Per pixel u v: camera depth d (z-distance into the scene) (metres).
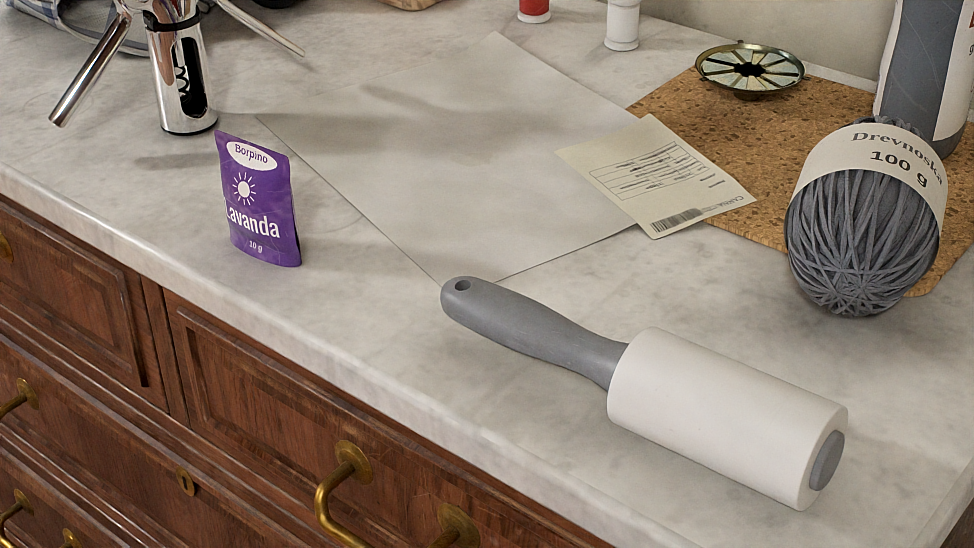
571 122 0.859
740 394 0.542
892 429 0.595
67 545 1.161
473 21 1.017
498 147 0.834
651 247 0.731
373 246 0.736
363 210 0.768
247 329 0.700
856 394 0.617
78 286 0.885
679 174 0.792
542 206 0.770
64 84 0.927
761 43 0.992
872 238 0.609
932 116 0.774
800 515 0.548
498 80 0.922
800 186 0.661
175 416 0.889
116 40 0.798
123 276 0.838
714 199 0.767
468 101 0.893
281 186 0.687
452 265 0.717
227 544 0.924
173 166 0.820
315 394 0.730
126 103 0.899
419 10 1.038
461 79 0.924
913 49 0.759
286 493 0.832
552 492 0.578
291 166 0.818
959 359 0.639
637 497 0.559
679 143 0.817
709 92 0.893
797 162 0.806
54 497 1.141
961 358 0.640
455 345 0.654
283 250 0.714
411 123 0.866
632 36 0.960
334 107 0.888
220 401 0.819
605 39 0.973
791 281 0.700
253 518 0.870
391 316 0.677
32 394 1.049
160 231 0.753
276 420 0.779
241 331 0.708
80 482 1.090
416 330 0.666
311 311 0.682
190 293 0.725
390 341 0.658
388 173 0.807
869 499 0.556
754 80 0.859
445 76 0.929
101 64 0.800
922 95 0.768
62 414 1.028
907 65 0.765
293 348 0.675
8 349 1.039
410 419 0.630
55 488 1.143
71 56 0.969
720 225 0.746
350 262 0.722
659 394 0.557
